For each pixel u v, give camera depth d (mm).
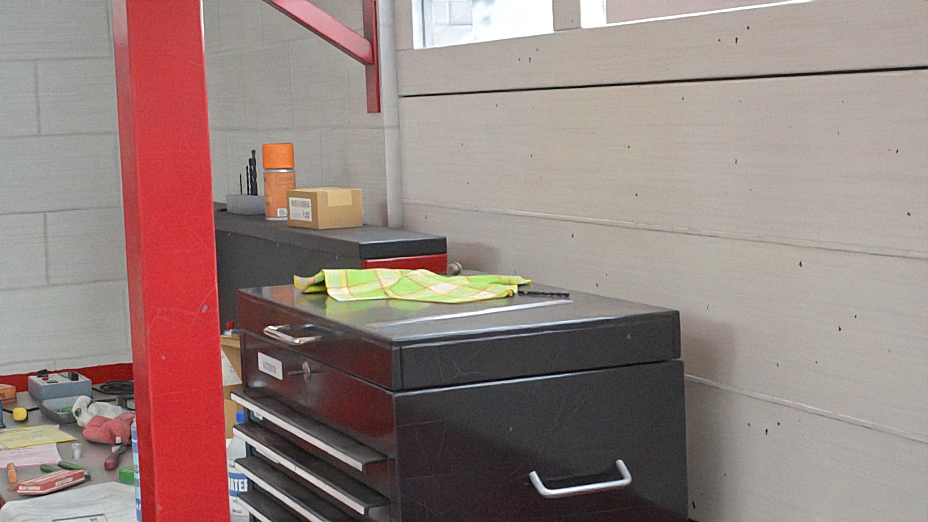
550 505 2045
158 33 1701
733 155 2169
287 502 2290
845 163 1948
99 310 4476
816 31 1982
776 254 2094
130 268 1764
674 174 2312
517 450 2021
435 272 2795
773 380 2122
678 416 2108
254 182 3598
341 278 2455
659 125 2340
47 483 3100
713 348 2251
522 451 2024
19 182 4369
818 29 1978
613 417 2071
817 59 1984
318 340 2188
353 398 2092
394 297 2346
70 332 4449
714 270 2234
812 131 2004
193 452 1746
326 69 3573
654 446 2097
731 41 2154
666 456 2105
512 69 2776
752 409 2172
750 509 2195
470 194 2978
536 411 2028
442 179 3094
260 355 2468
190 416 1742
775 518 2141
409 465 1966
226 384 3665
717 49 2186
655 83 2373
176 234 1723
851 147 1935
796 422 2081
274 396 2421
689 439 2328
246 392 2503
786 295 2081
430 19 3188
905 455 1885
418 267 2782
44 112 4382
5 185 4356
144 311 1718
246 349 2544
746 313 2169
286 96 3853
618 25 2429
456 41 3321
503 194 2846
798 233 2047
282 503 2423
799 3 2009
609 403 2067
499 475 2014
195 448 1747
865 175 1915
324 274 2460
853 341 1959
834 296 1987
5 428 3809
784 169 2064
